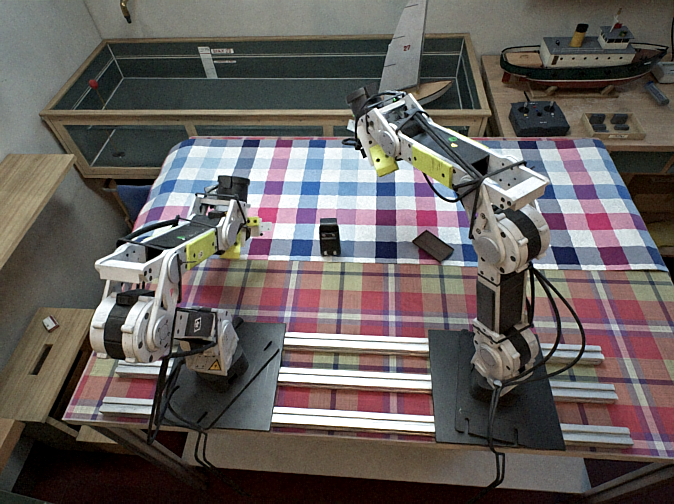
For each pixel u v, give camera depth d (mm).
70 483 1595
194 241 614
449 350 877
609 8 1662
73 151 1662
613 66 1486
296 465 1383
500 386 705
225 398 828
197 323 647
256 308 1006
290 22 1797
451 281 1026
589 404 831
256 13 1778
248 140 1409
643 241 1057
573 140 1318
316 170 1292
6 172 1376
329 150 1355
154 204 1249
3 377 1404
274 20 1795
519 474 1334
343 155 1336
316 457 1395
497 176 595
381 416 808
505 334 691
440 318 965
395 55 1441
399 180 1242
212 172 1310
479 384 755
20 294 1506
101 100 1700
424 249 1065
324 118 1457
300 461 1390
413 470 1356
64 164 1386
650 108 1544
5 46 1417
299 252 1102
